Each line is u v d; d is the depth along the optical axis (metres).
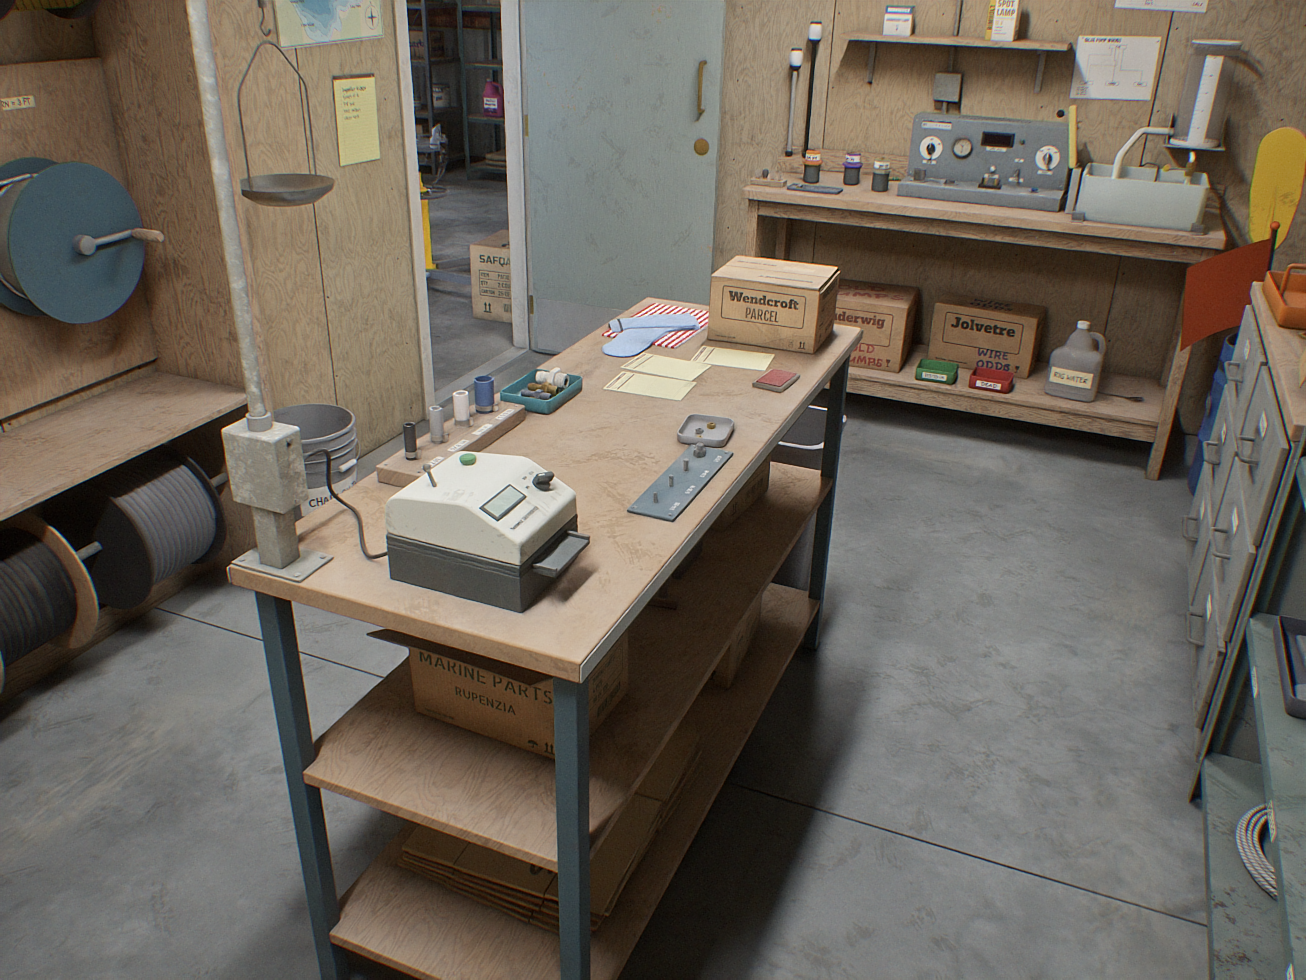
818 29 4.161
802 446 2.801
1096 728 2.656
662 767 2.168
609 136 4.476
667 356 2.358
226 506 3.121
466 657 1.624
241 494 1.468
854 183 4.186
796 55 4.228
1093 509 3.727
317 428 3.505
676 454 1.896
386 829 2.302
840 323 4.271
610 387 2.176
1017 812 2.387
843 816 2.368
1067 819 2.370
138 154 2.713
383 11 3.599
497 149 9.192
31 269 2.394
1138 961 2.033
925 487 3.855
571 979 1.637
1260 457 2.342
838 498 3.762
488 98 8.575
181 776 2.434
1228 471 2.745
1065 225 3.688
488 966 1.806
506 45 4.533
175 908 2.099
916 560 3.384
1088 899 2.167
